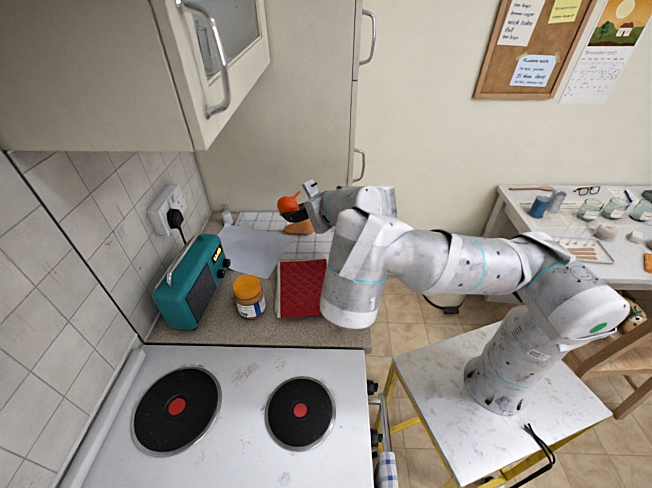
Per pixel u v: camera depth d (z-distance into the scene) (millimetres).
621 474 1365
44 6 359
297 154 1113
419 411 787
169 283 775
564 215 1520
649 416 1540
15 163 496
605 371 1250
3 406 483
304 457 639
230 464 631
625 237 1395
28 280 520
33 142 471
